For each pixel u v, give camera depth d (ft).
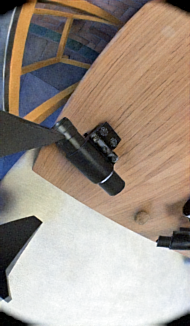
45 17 2.340
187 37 0.276
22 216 0.975
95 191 0.883
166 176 0.651
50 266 0.879
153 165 0.636
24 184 1.099
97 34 2.527
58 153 0.768
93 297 0.860
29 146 0.199
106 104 0.524
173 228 0.920
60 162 0.809
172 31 0.281
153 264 1.270
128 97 0.481
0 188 0.987
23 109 4.573
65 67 3.295
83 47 2.830
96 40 2.640
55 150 0.760
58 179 0.921
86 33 2.557
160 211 0.831
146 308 0.941
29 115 1.279
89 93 0.513
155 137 0.548
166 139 0.537
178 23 0.252
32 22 2.466
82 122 0.605
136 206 0.864
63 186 0.954
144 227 1.008
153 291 1.088
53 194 1.183
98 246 1.135
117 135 0.582
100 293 0.903
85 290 0.875
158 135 0.538
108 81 0.464
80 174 0.823
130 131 0.567
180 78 0.378
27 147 0.196
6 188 1.009
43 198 1.125
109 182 0.572
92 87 0.494
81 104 0.552
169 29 0.279
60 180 0.921
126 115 0.529
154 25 0.286
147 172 0.671
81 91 0.516
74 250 1.029
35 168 0.926
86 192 0.918
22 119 0.242
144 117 0.511
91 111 0.560
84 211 1.242
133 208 0.886
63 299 0.762
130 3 1.760
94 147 0.536
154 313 0.923
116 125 0.569
